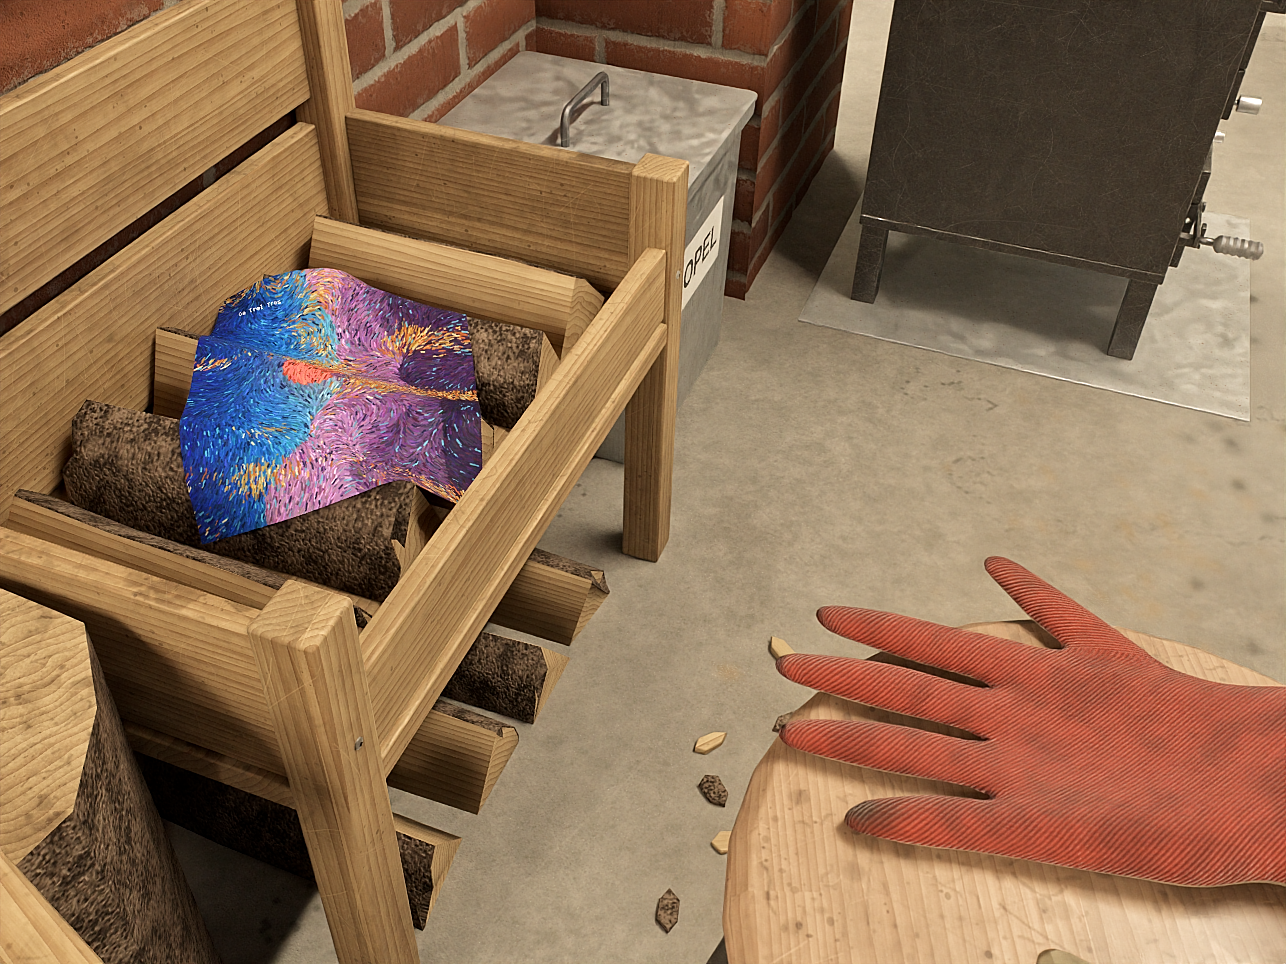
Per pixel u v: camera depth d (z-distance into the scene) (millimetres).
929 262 1757
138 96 876
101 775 606
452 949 958
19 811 561
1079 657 528
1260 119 2161
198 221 973
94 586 657
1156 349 1606
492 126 1301
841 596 1257
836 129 2085
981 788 480
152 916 676
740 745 1113
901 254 1771
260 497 832
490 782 1058
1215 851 448
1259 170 2011
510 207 1095
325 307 993
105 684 670
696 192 1290
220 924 969
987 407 1506
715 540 1315
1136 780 478
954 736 507
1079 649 532
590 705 1143
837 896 450
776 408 1493
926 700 506
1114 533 1340
